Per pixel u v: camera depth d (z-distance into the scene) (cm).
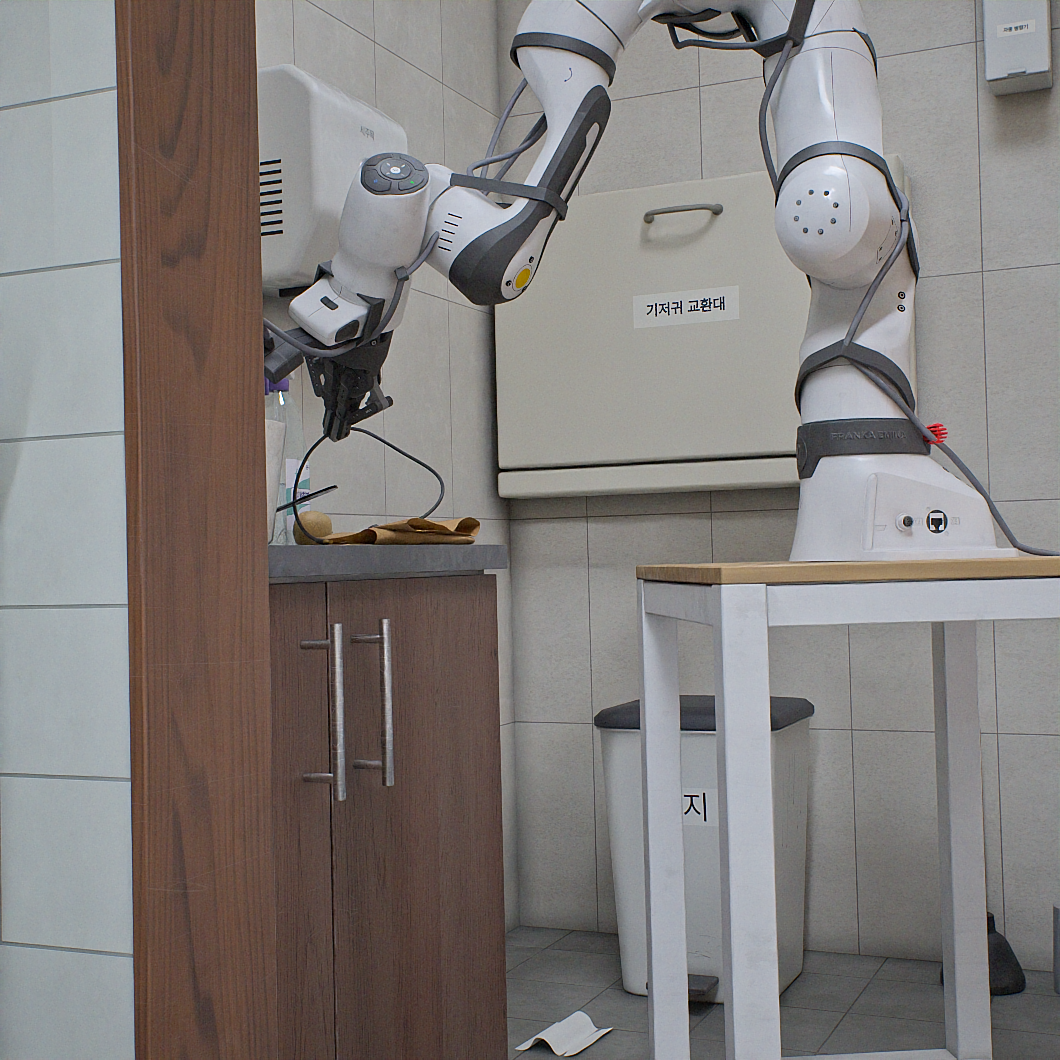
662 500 284.0
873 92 151.2
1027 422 257.4
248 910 93.9
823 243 142.6
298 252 206.7
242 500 94.7
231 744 92.8
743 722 128.5
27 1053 89.0
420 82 268.2
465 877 175.0
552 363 282.0
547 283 282.6
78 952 87.6
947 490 148.1
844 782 269.4
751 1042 127.8
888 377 147.4
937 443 149.6
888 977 253.7
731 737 128.3
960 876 172.2
